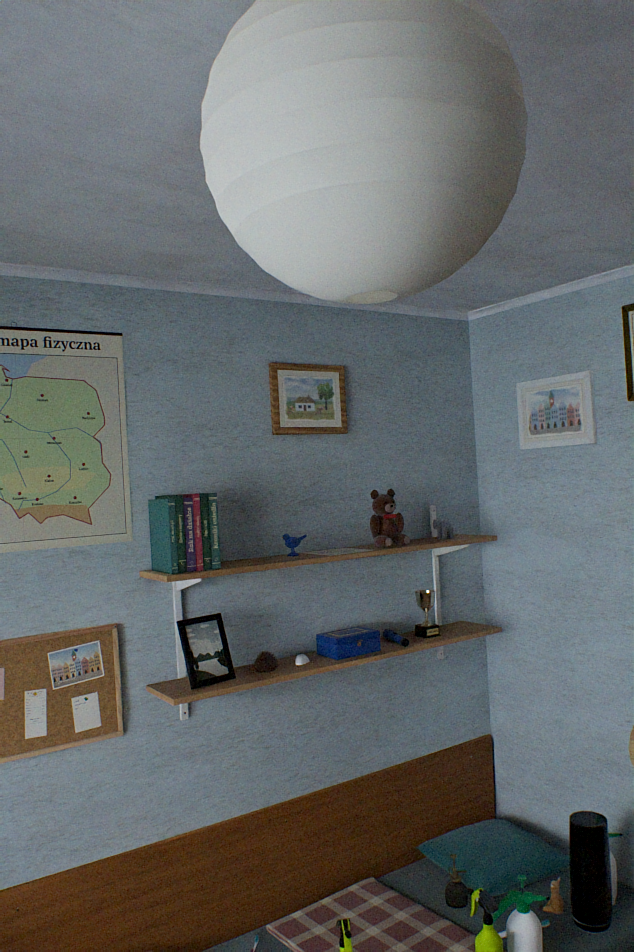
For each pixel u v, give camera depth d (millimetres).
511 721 2966
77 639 2143
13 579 2064
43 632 2103
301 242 849
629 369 2455
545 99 1303
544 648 2818
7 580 2055
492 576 3022
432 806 2850
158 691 2169
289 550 2560
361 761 2696
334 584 2658
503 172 844
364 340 2770
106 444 2220
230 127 822
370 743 2721
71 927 2092
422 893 2540
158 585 2297
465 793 2947
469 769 2963
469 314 3043
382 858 2710
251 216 859
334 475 2674
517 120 842
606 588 2585
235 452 2460
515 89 829
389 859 2727
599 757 2631
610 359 2534
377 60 746
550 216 1923
